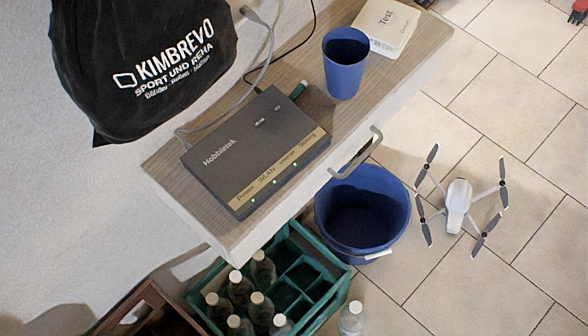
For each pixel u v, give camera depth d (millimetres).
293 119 974
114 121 702
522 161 2028
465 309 1803
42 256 936
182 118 992
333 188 1810
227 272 1712
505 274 1850
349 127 1006
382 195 1843
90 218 972
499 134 2078
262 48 1047
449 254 1883
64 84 683
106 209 992
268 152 947
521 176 2002
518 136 2072
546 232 1909
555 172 2006
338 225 1932
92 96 661
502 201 1891
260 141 956
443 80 2187
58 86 727
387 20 1055
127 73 664
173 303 1248
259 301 1520
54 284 1019
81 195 911
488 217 1937
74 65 632
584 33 2271
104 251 1079
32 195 822
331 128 1006
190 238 1345
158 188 1010
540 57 2224
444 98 2151
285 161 939
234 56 792
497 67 2208
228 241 918
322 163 1003
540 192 1974
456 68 2210
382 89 1040
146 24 651
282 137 959
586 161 2022
